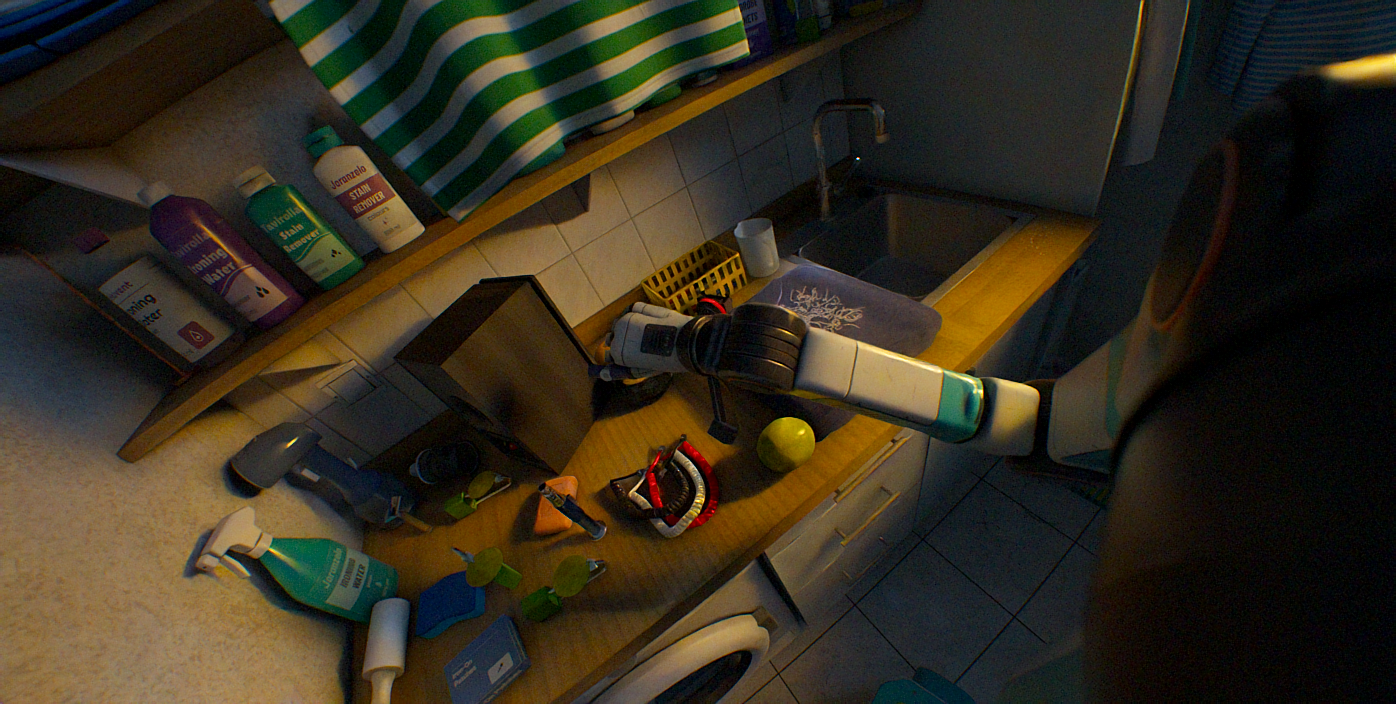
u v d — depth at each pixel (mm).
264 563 455
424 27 214
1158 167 821
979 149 777
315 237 486
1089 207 663
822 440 549
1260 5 474
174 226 395
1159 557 51
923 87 795
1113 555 64
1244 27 505
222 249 435
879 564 1159
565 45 264
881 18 664
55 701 234
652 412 701
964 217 833
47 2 227
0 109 245
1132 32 469
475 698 423
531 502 645
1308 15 444
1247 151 79
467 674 447
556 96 286
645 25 294
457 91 236
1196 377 63
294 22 188
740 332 343
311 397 680
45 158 313
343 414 723
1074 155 636
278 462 540
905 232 992
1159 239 901
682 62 320
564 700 432
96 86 285
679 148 824
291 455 557
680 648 630
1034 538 1050
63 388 369
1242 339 58
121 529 356
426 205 649
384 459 792
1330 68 65
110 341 459
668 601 462
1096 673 58
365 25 217
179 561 399
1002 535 1088
